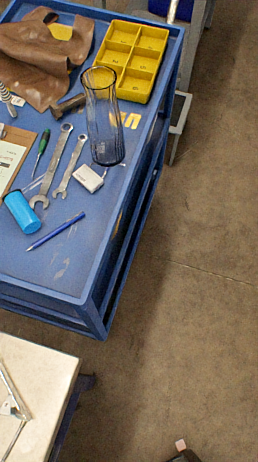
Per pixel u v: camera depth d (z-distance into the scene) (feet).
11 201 2.278
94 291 3.242
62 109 2.670
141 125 2.716
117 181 2.507
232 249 5.258
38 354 1.838
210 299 4.944
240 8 7.525
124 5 7.512
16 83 2.793
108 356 4.616
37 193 2.458
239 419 4.333
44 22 3.165
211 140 6.082
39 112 2.755
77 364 1.825
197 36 4.943
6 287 3.246
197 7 4.582
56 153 2.573
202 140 6.080
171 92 3.614
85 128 2.697
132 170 2.430
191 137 6.103
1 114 2.742
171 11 3.034
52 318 4.165
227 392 4.456
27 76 2.891
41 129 2.687
